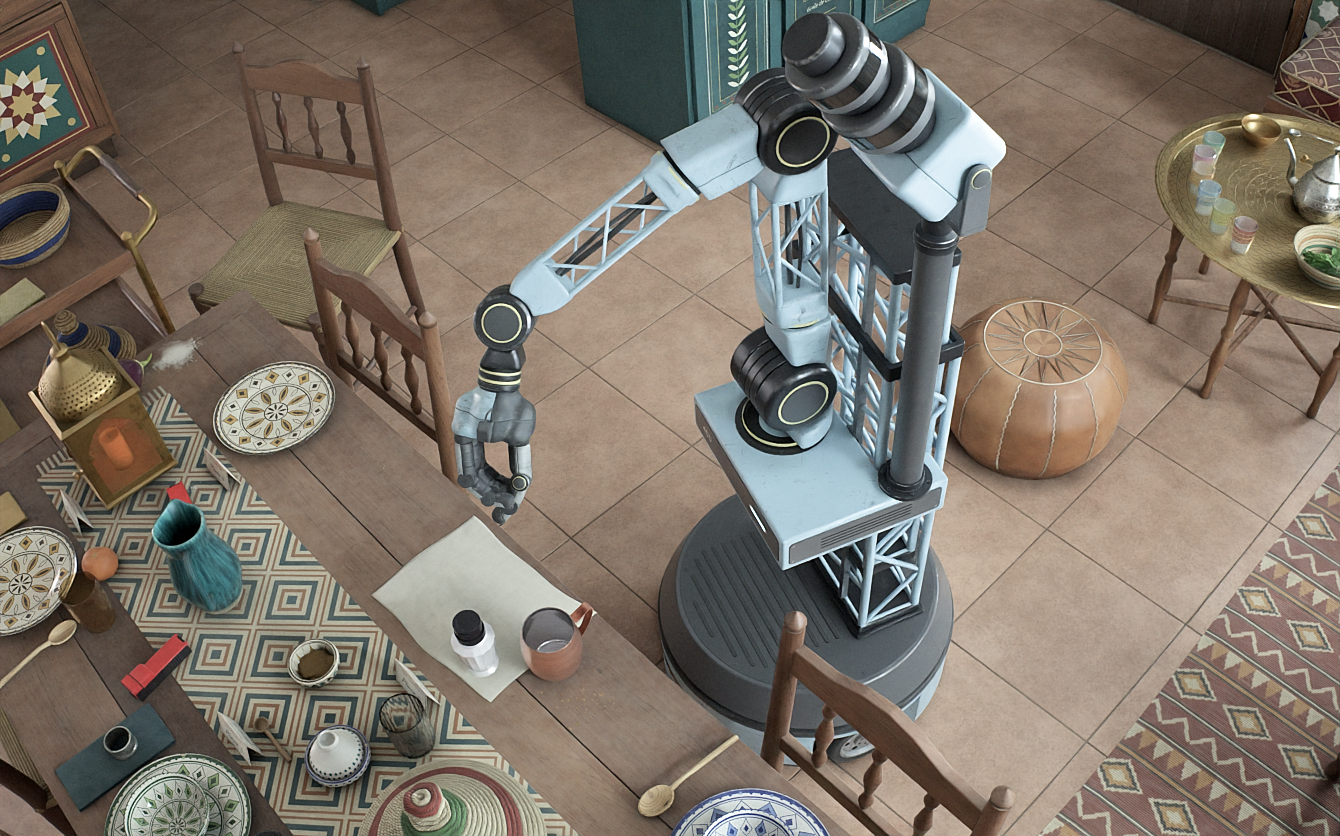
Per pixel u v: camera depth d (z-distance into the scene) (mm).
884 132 1327
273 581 1999
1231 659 2591
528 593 1959
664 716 1799
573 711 1813
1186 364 3200
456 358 3376
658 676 1845
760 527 1978
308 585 1990
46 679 1888
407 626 1928
